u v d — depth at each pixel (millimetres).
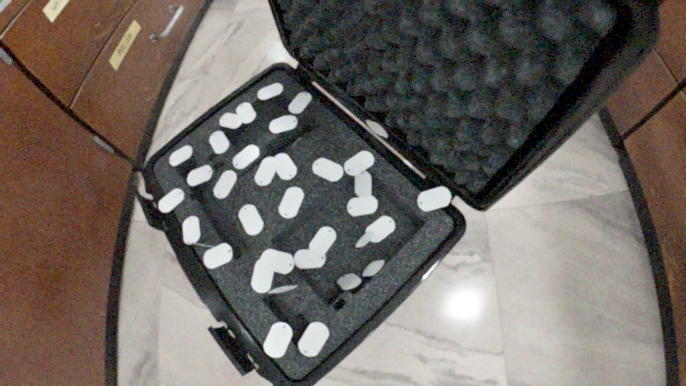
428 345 388
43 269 217
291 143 526
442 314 411
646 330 361
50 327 201
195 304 406
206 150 467
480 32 208
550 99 204
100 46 343
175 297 408
